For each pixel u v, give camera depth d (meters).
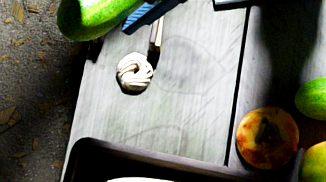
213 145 1.009
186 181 0.952
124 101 1.029
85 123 1.021
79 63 1.939
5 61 1.944
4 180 1.855
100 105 1.028
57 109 1.905
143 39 1.055
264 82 1.034
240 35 1.054
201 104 1.026
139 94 1.031
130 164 0.975
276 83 1.033
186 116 1.021
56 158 1.868
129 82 1.024
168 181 0.941
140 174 0.994
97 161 0.995
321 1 1.067
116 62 1.046
